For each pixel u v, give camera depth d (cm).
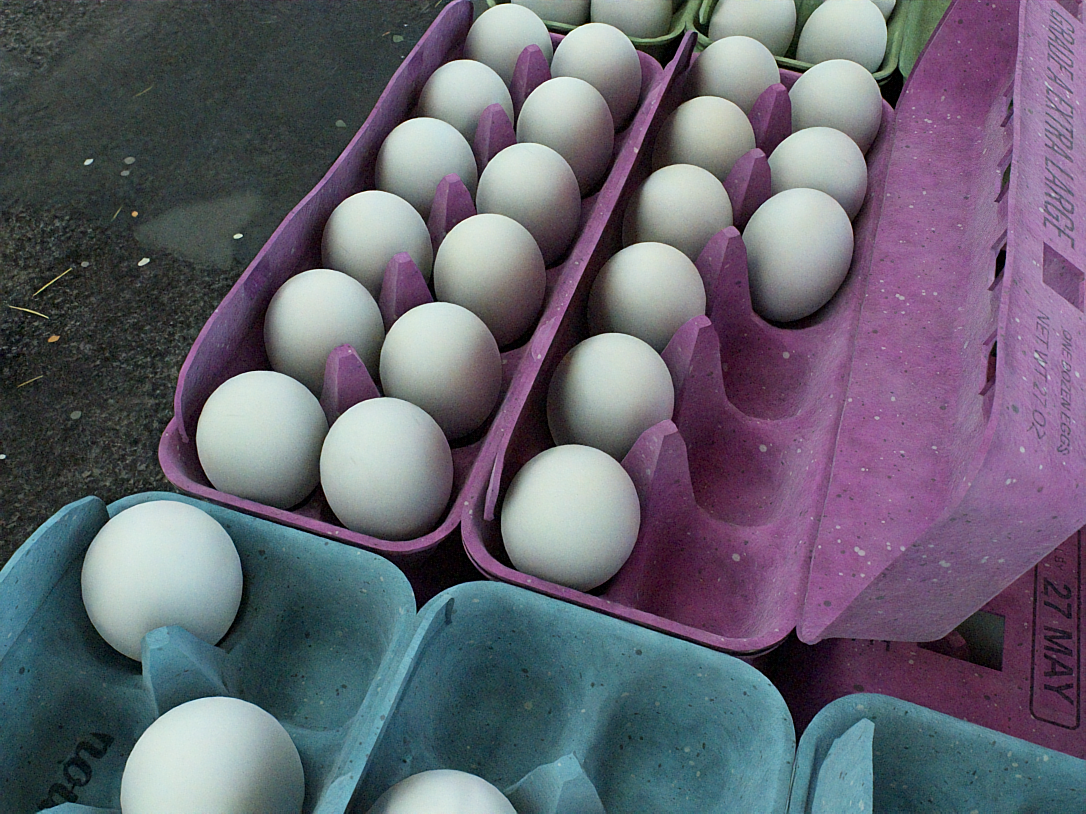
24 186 175.2
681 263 37.3
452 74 45.4
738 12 50.7
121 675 31.7
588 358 34.3
